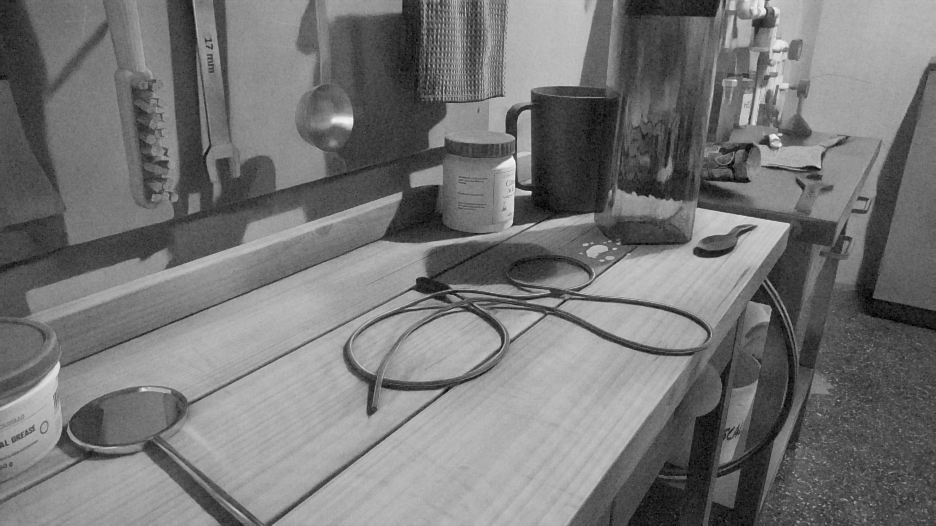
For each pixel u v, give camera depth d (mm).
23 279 536
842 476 1809
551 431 430
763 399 1166
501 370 500
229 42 628
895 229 2578
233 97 644
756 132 1687
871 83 2804
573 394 471
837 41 2828
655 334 559
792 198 1116
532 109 861
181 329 549
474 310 595
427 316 569
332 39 733
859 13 2759
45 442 391
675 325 576
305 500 367
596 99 813
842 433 1991
